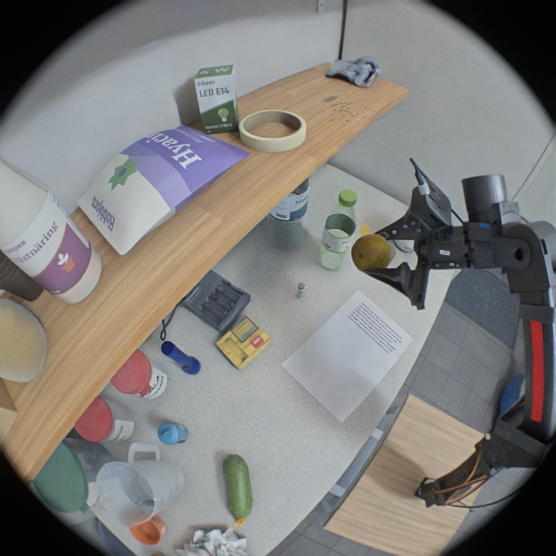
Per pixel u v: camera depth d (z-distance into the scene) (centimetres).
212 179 27.0
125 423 46.3
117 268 25.8
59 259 19.0
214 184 31.0
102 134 27.6
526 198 125.1
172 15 22.0
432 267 33.0
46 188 16.5
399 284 36.9
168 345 44.2
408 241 66.5
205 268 27.2
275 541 39.0
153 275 25.4
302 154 33.6
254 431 51.2
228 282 63.8
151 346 59.4
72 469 32.3
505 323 151.3
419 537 40.0
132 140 32.2
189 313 63.3
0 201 12.2
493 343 145.9
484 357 142.0
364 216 76.6
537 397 18.8
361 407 53.0
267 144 32.7
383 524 43.5
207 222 28.3
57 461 32.5
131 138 31.8
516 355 140.1
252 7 29.1
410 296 33.3
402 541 40.2
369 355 58.3
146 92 28.6
